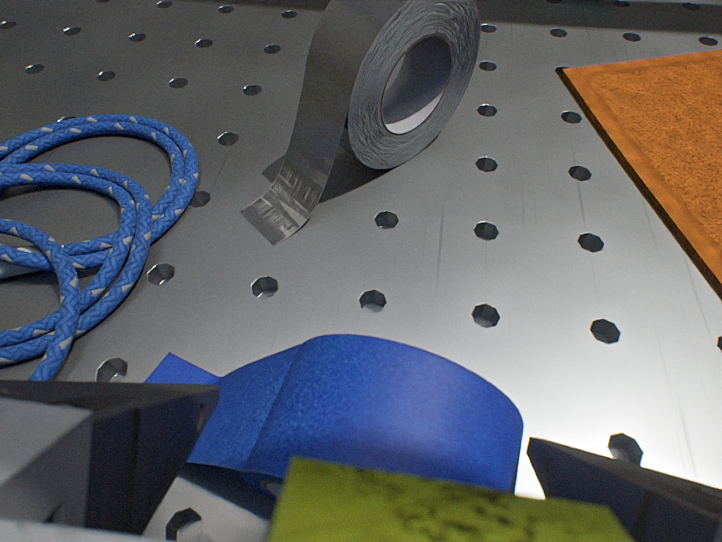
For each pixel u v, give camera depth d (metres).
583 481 0.098
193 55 0.335
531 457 0.124
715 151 0.265
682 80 0.305
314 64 0.214
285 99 0.304
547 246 0.232
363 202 0.251
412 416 0.109
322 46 0.208
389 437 0.106
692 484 0.092
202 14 0.369
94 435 0.064
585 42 0.340
